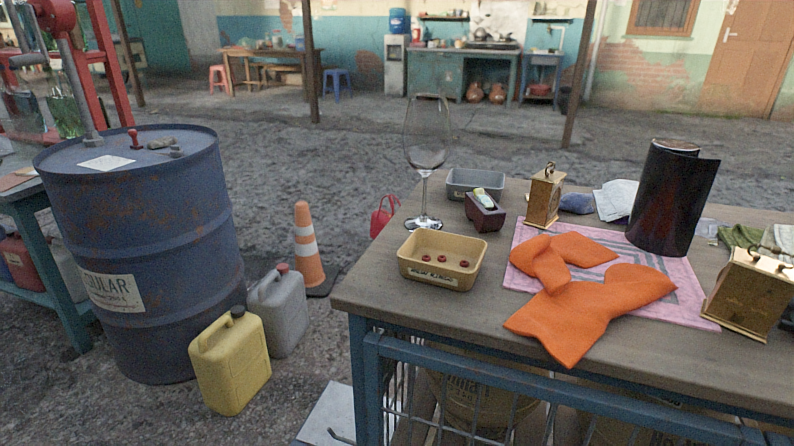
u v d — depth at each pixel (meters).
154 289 1.383
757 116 5.425
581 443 0.834
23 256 1.705
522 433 0.856
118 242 1.279
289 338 1.670
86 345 1.702
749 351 0.462
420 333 0.548
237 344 1.378
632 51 5.540
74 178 1.171
